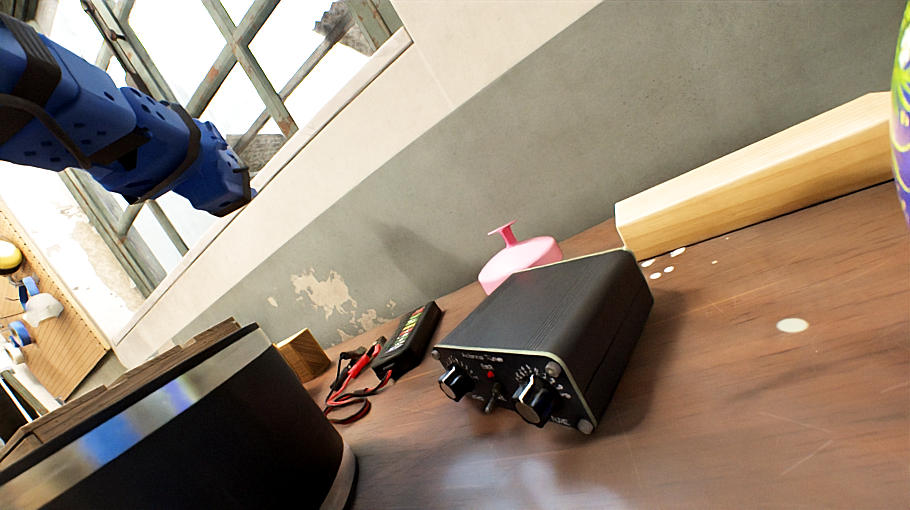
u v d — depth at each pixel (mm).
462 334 177
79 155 125
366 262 498
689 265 183
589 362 119
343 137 437
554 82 333
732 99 288
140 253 1050
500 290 212
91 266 984
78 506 91
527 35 326
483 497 118
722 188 180
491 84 353
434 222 437
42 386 1379
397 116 403
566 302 142
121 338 922
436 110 385
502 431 147
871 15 237
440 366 252
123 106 131
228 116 3450
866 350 87
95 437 95
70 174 977
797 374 93
